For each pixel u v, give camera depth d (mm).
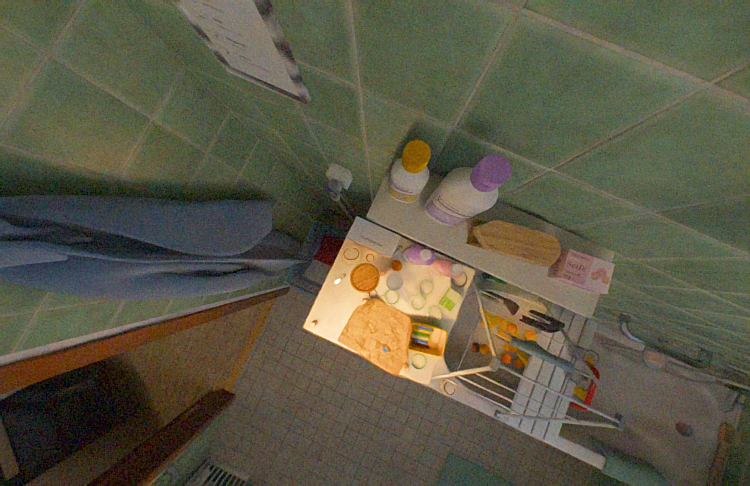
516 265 450
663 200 282
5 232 301
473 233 430
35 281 358
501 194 438
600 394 1615
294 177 1148
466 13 187
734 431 1166
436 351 939
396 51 248
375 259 994
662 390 1422
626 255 451
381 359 951
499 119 274
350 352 1769
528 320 1200
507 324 1672
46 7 315
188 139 574
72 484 1670
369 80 306
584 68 188
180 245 532
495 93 244
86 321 535
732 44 142
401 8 205
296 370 1754
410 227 457
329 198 1338
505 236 410
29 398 1546
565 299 443
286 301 1806
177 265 570
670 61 162
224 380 1745
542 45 186
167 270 558
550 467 1692
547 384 1188
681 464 1240
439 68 245
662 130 207
